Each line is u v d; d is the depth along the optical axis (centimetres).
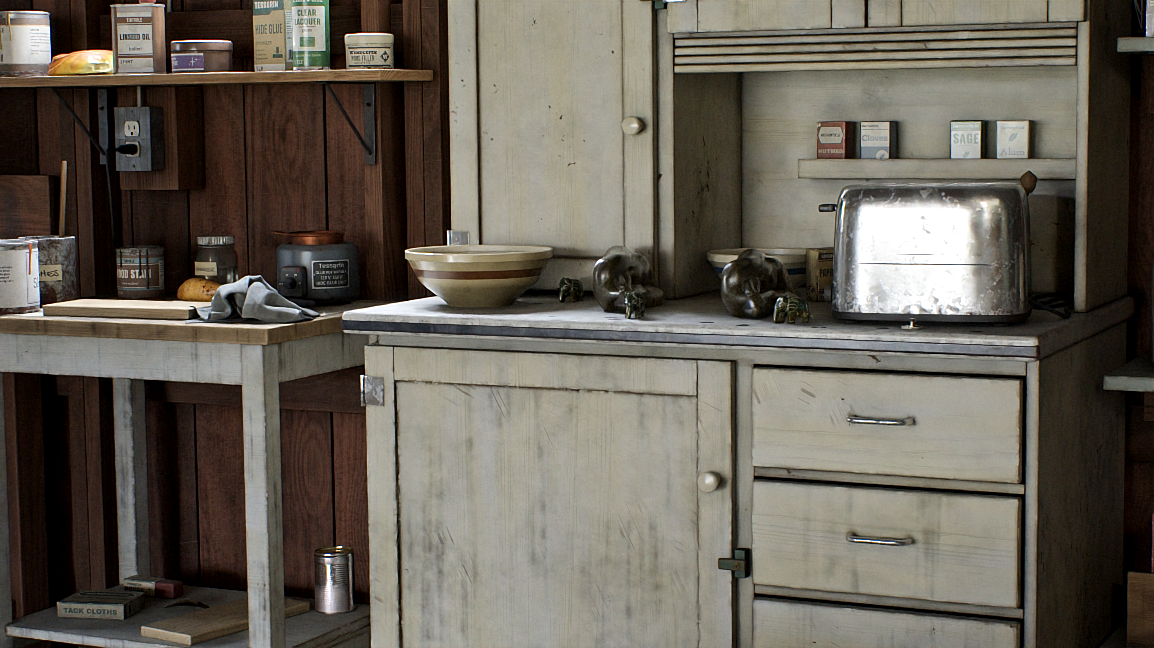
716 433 299.7
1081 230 304.1
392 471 323.9
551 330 304.9
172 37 412.3
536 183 340.4
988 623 285.0
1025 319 289.4
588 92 334.8
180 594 398.2
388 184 391.9
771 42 322.2
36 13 402.4
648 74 329.2
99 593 389.8
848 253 292.1
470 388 317.3
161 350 354.7
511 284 321.7
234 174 414.9
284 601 386.3
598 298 315.7
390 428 323.3
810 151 351.5
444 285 321.5
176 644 363.4
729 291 303.8
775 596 309.6
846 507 292.2
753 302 300.5
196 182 415.0
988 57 307.8
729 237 353.2
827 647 295.5
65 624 378.6
